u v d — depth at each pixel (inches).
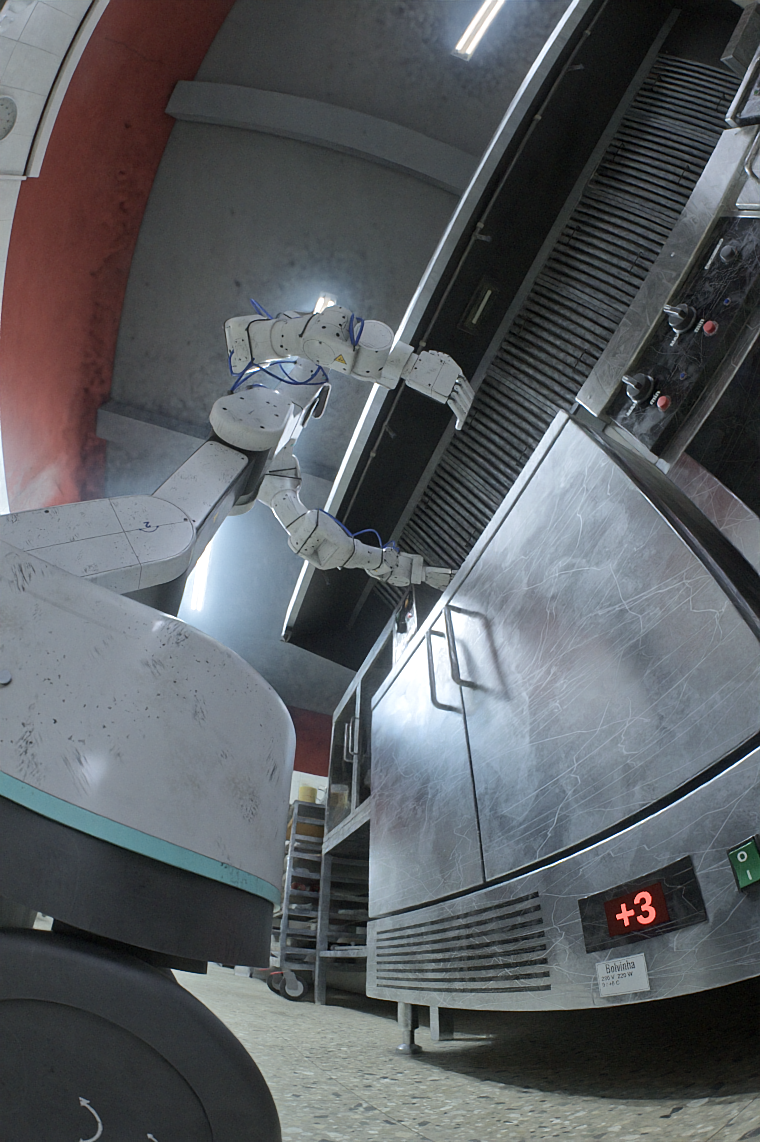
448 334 65.21
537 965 12.95
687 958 7.83
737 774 9.57
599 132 42.67
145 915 5.07
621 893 11.45
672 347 17.86
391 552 55.92
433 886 22.84
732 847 8.52
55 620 7.54
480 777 23.02
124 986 4.03
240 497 34.72
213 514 25.09
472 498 81.71
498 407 73.41
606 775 14.79
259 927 7.18
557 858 16.26
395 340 66.55
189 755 7.60
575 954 11.70
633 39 26.34
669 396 17.58
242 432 29.81
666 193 41.57
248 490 34.86
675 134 35.65
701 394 16.49
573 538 21.97
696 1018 12.66
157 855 5.85
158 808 6.43
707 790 10.35
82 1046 2.85
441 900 22.65
